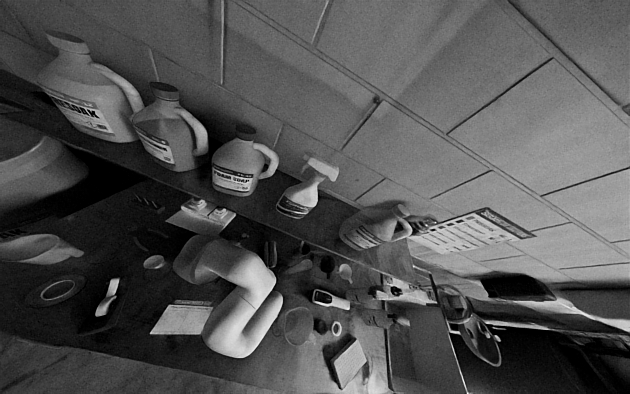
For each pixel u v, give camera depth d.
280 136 0.508
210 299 0.606
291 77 0.375
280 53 0.346
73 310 0.461
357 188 0.598
